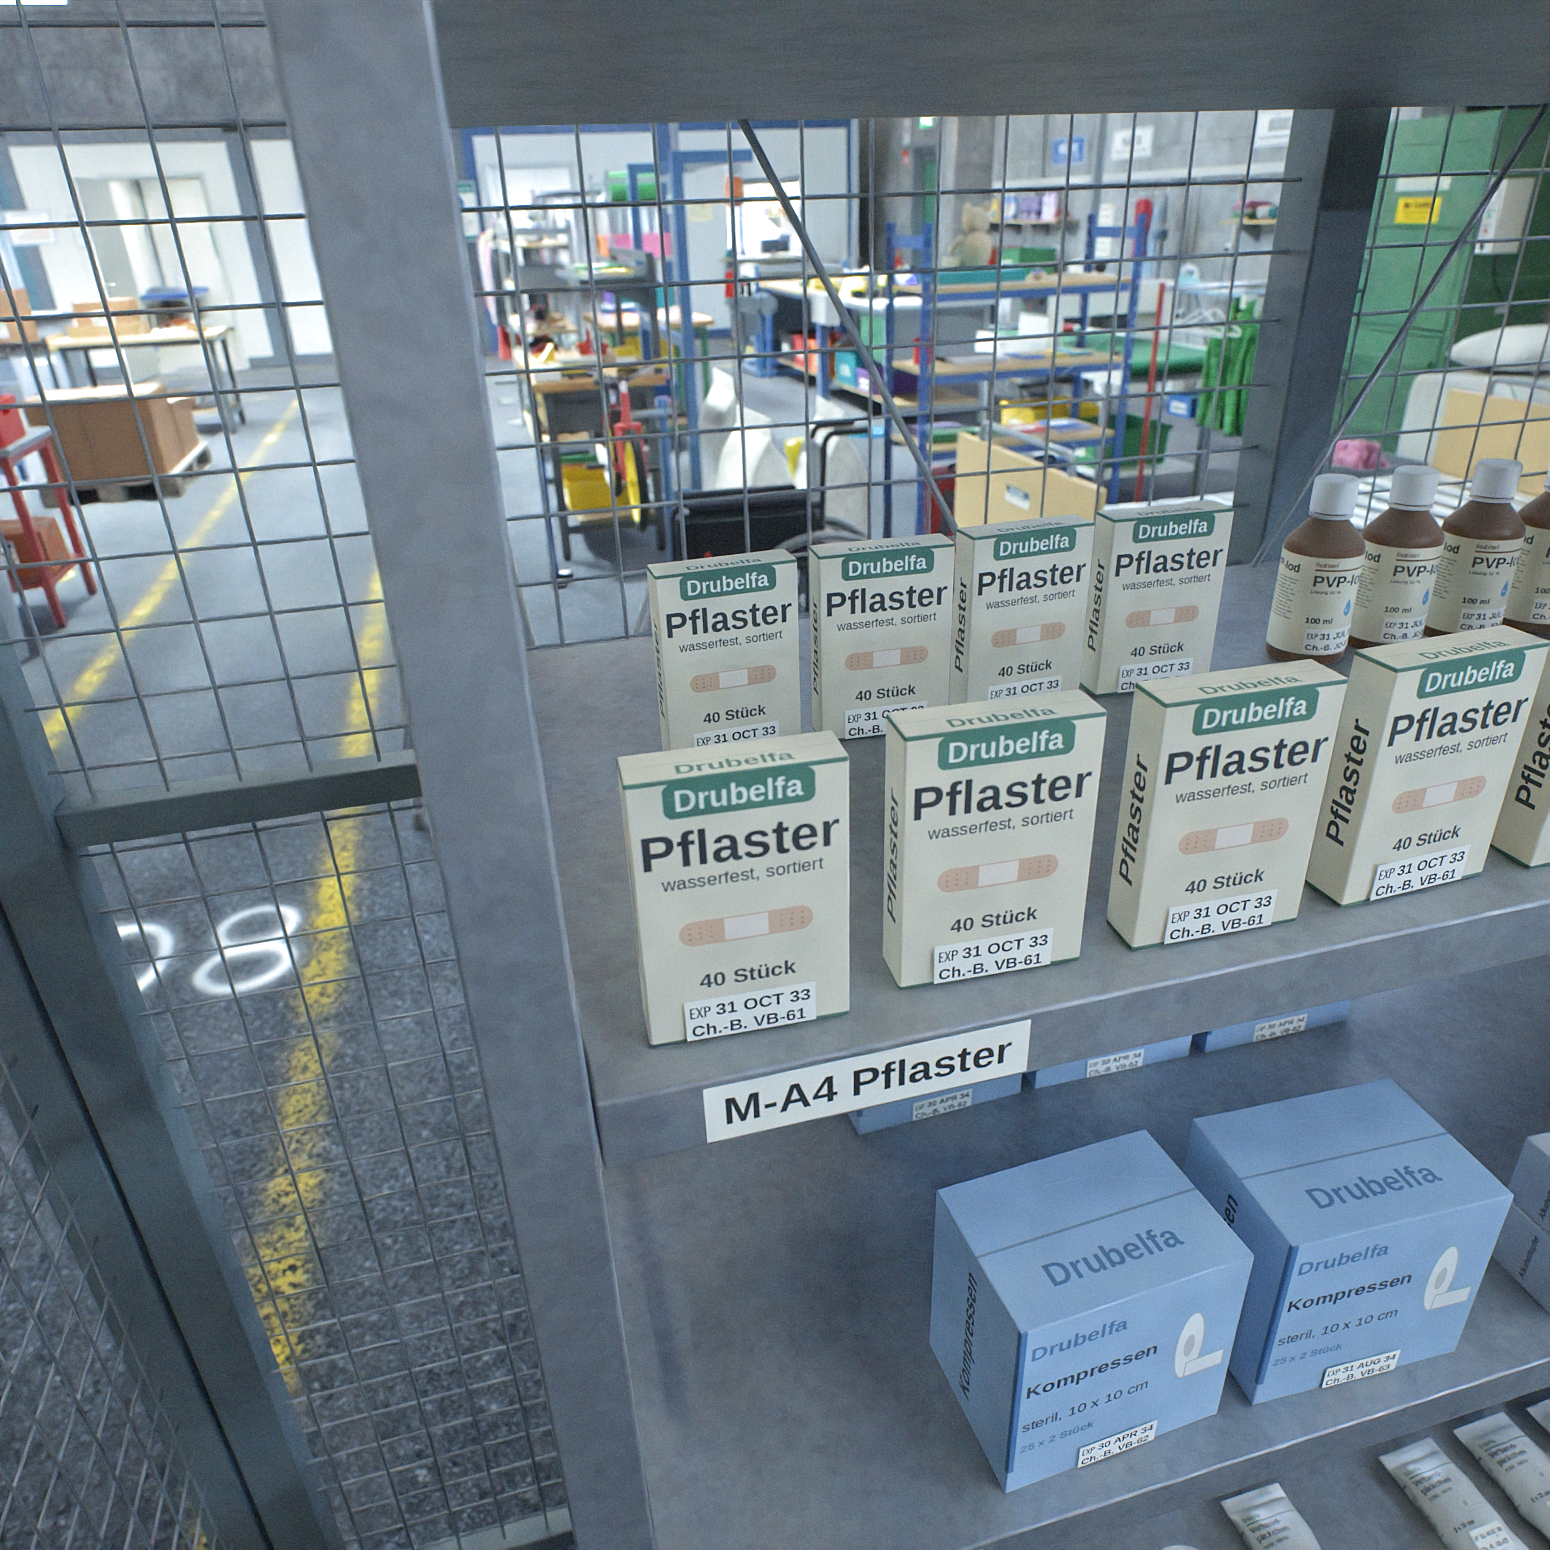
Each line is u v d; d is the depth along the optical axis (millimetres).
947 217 12097
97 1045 875
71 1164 915
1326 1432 643
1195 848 445
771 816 385
